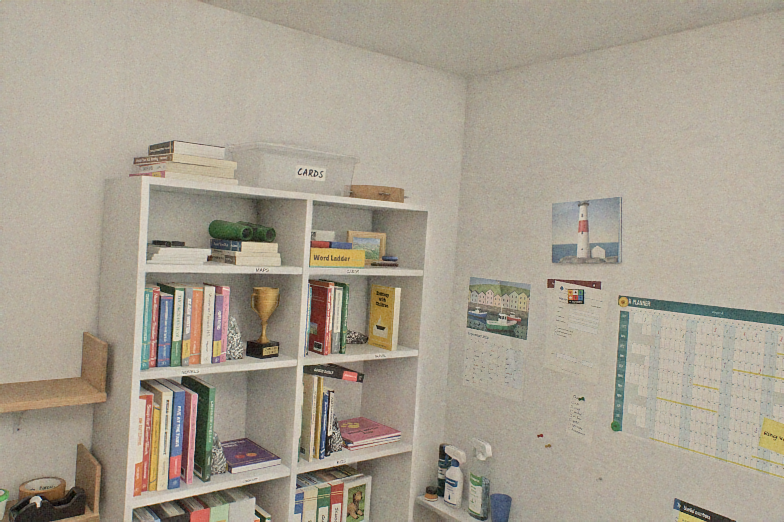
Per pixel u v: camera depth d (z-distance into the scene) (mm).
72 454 1782
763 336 1717
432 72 2468
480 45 2149
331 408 1950
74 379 1746
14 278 1668
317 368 1918
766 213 1719
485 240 2483
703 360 1835
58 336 1739
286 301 1881
